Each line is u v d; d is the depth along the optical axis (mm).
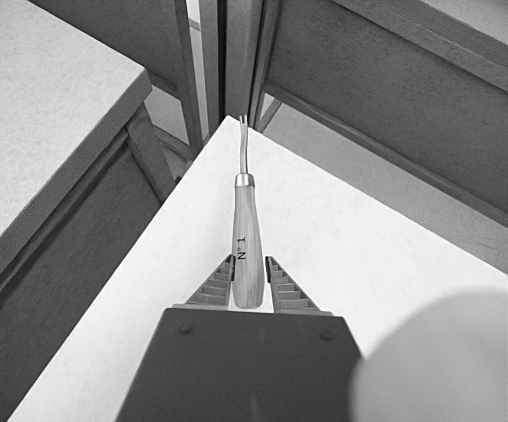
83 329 274
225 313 142
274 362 115
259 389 103
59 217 373
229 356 116
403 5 423
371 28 486
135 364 269
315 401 100
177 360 113
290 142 1032
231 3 309
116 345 272
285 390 103
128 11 558
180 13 488
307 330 134
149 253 295
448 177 668
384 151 687
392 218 323
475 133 544
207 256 299
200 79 1071
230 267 216
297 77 656
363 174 1020
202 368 110
